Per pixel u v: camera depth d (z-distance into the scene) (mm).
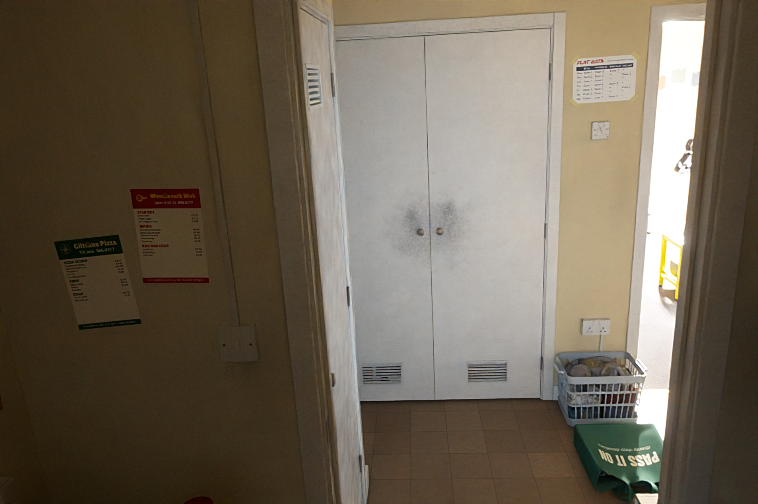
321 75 1824
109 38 1141
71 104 1182
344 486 2003
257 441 1390
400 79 2861
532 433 3011
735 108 1104
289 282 1253
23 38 1150
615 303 3133
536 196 2991
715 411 1288
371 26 2784
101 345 1337
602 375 2997
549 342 3203
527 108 2869
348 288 2254
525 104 2864
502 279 3129
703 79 1157
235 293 1273
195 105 1170
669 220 6521
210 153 1184
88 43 1146
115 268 1280
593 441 2748
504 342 3234
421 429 3098
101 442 1414
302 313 1273
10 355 1347
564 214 3009
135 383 1362
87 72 1162
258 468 1411
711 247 1190
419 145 2948
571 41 2769
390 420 3196
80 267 1284
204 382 1351
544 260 3086
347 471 2095
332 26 2015
